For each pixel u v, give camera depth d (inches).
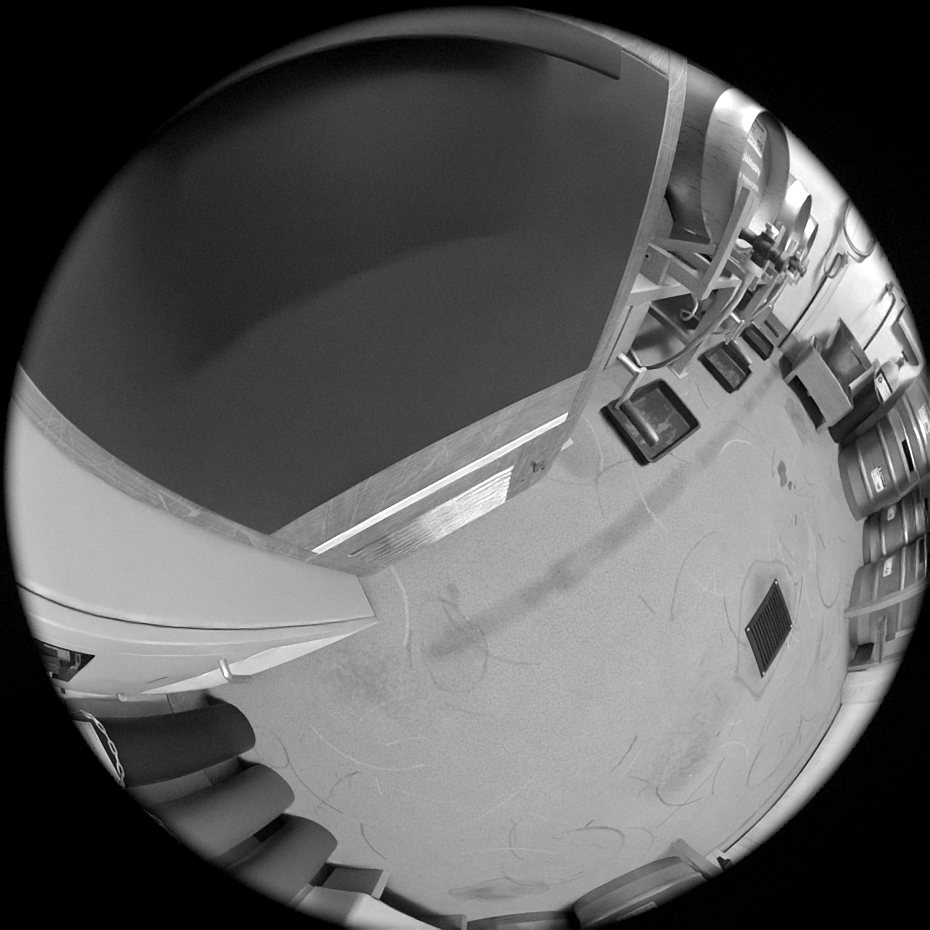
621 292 7.42
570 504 22.96
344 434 6.69
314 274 3.25
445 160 2.50
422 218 3.31
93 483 2.38
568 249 5.04
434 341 5.82
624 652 17.93
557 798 12.59
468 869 8.05
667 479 23.53
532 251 4.78
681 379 28.57
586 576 20.60
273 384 4.40
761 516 21.31
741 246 8.46
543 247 4.77
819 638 13.27
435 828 11.29
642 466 24.12
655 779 11.90
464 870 7.95
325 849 6.78
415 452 9.22
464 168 2.72
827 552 17.87
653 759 13.11
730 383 26.75
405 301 4.60
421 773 14.26
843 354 14.77
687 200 7.15
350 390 5.69
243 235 2.05
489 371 7.70
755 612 17.38
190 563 5.37
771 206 5.16
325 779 13.11
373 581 20.88
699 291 9.64
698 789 9.61
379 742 15.42
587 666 17.76
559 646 18.58
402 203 2.94
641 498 22.91
